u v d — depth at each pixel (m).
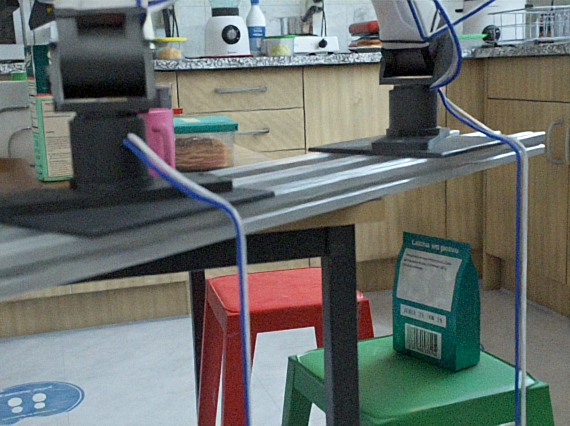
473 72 3.042
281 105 2.849
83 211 0.646
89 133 0.663
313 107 2.884
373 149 0.993
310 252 0.880
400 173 0.901
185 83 2.741
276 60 2.778
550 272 2.719
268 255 0.866
